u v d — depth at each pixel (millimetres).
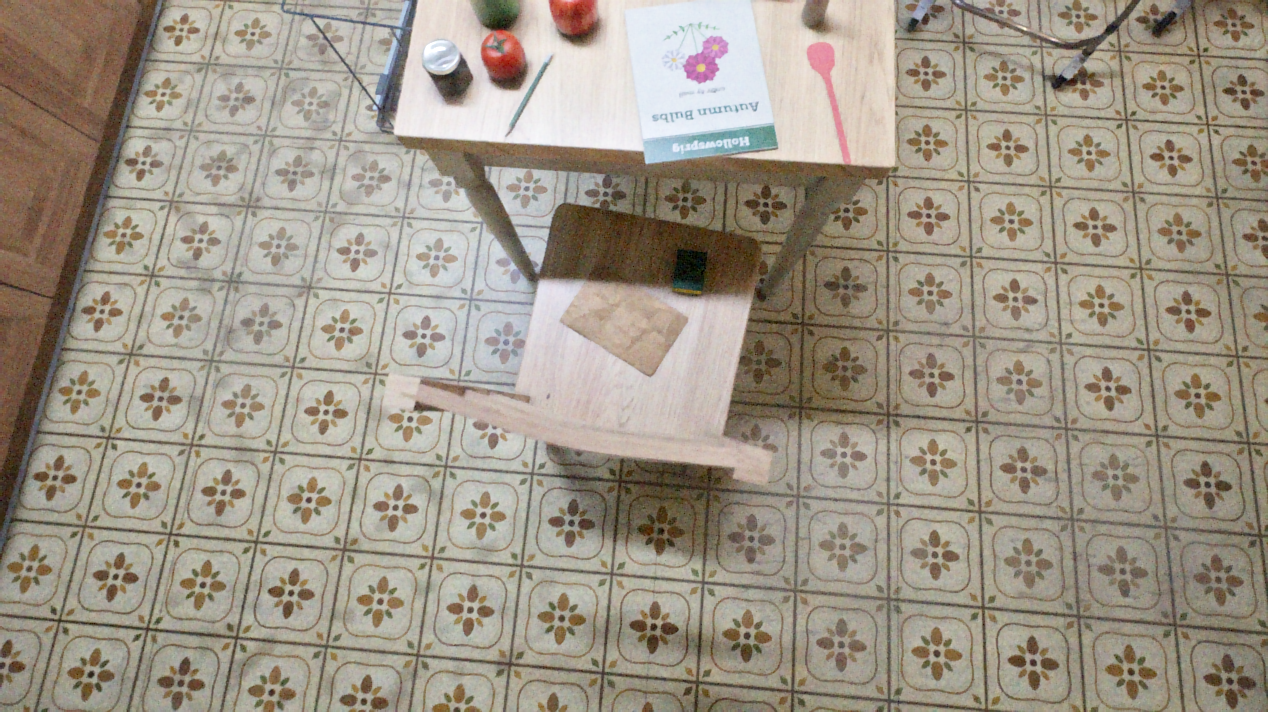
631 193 1681
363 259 1655
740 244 1160
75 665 1448
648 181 1688
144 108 1769
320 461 1540
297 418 1565
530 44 923
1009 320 1583
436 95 907
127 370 1601
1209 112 1699
